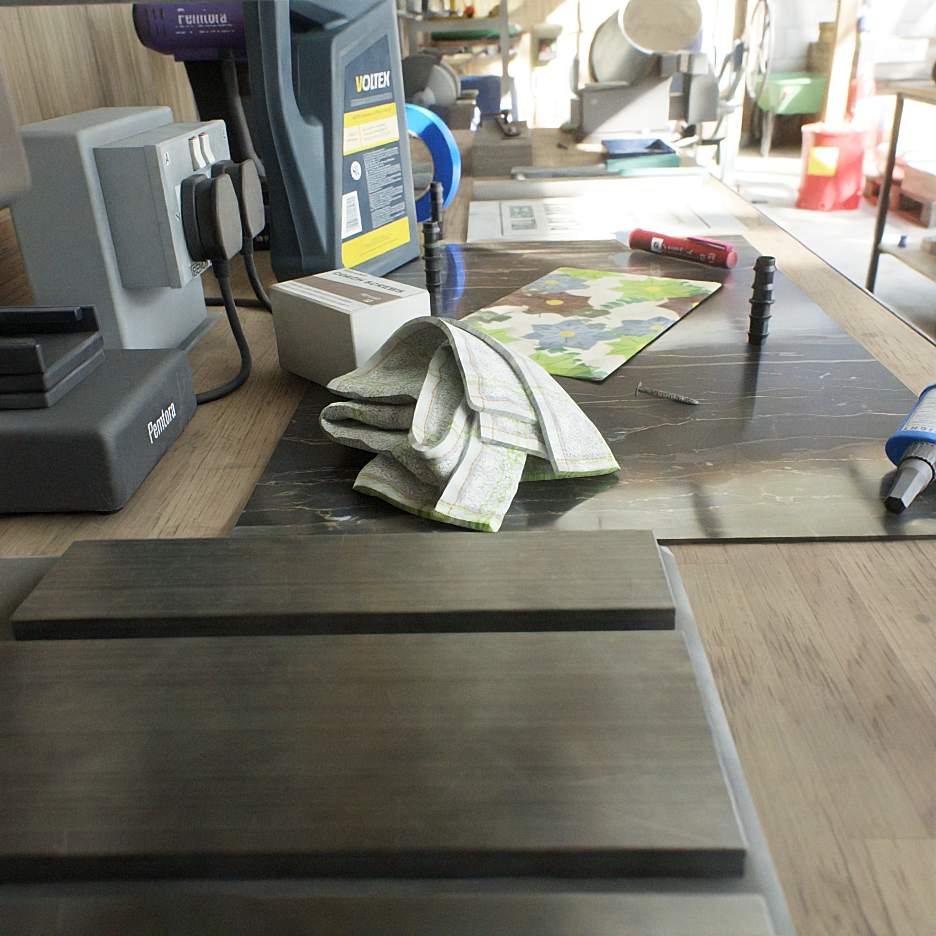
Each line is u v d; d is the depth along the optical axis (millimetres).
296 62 764
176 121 1157
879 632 356
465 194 1260
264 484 481
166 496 480
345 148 789
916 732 307
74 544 366
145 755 259
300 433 539
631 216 1069
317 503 460
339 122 769
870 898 252
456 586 329
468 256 922
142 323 620
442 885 228
